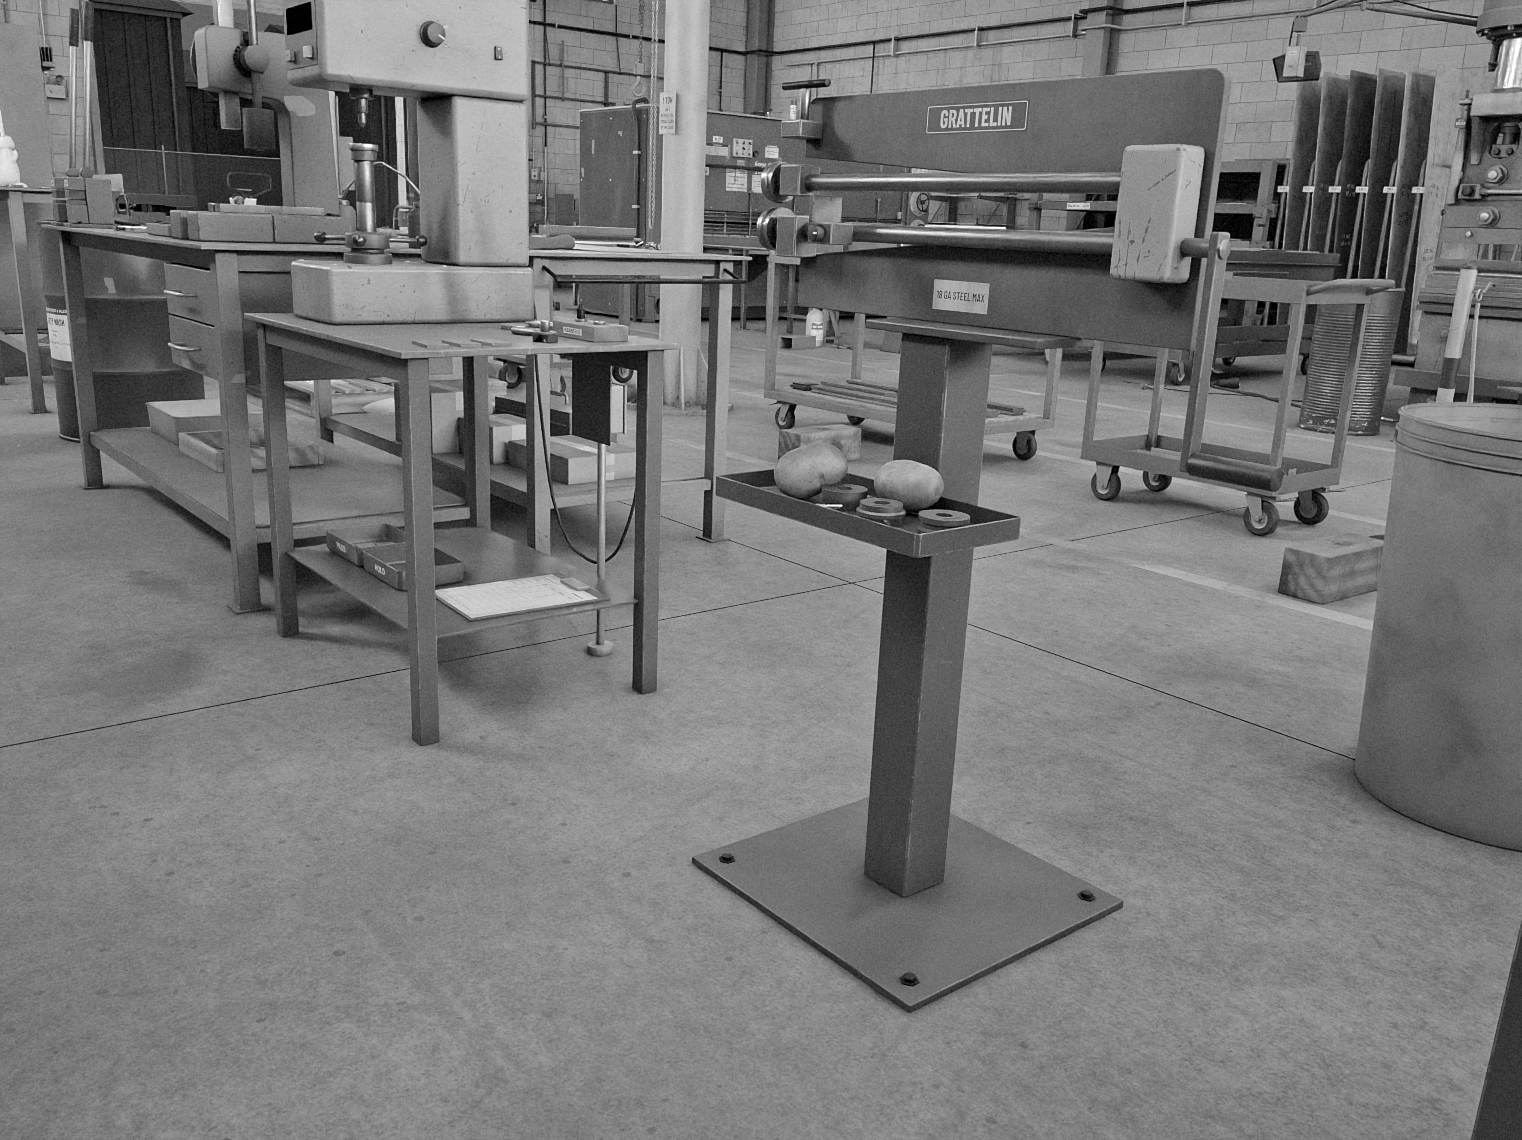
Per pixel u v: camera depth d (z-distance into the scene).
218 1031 1.526
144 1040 1.505
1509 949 1.826
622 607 3.262
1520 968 1.000
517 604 2.547
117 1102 1.399
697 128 6.327
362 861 1.938
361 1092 1.431
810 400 5.911
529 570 2.811
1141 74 1.450
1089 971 1.728
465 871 1.921
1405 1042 1.601
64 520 3.903
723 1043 1.544
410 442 2.207
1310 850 2.101
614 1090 1.452
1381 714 2.281
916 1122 1.421
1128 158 1.422
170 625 2.979
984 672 2.891
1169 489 5.125
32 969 1.633
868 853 1.921
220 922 1.758
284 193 3.245
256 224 3.084
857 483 1.814
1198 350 1.406
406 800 2.145
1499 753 2.098
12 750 2.274
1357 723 2.675
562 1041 1.535
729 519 4.284
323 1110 1.400
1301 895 1.954
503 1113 1.407
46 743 2.309
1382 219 11.460
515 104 2.712
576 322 2.512
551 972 1.674
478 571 2.786
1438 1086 1.519
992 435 6.318
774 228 1.933
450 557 2.738
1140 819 2.188
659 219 12.141
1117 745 2.505
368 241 2.633
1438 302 7.334
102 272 4.950
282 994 1.603
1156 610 3.434
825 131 1.869
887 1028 1.586
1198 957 1.773
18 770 2.196
